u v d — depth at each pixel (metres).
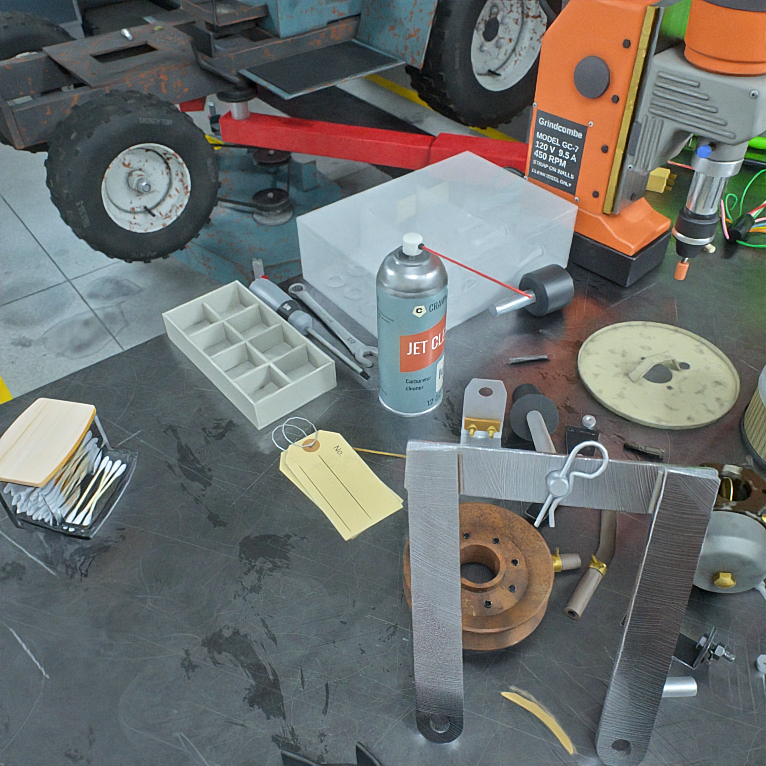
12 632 0.550
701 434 0.685
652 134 0.740
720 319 0.812
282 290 0.869
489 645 0.531
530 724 0.493
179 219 1.800
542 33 2.270
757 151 1.112
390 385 0.690
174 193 1.798
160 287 2.424
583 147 0.806
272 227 2.335
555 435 0.688
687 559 0.438
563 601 0.560
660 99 0.716
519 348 0.782
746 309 0.824
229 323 0.787
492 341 0.792
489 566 0.580
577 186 0.838
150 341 0.803
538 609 0.524
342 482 0.647
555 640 0.537
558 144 0.828
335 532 0.612
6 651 0.539
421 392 0.688
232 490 0.647
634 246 0.825
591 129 0.788
